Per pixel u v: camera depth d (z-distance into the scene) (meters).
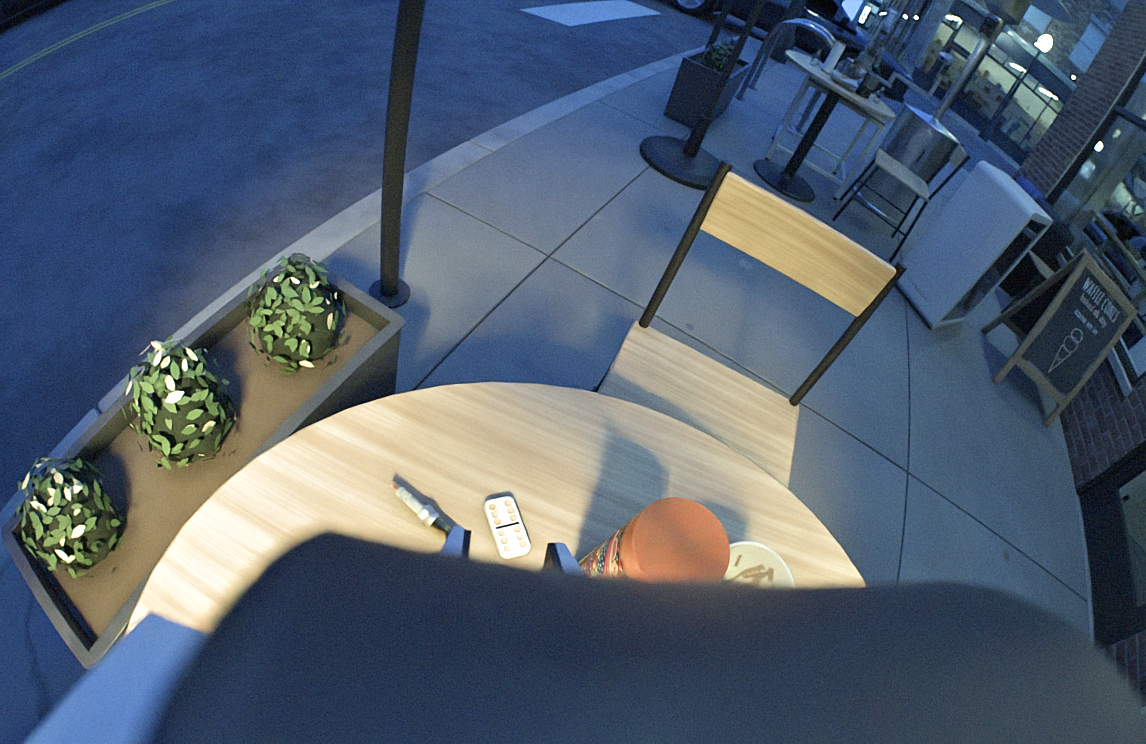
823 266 0.799
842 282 0.803
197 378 0.597
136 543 0.553
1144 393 1.706
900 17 17.918
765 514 0.478
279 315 0.715
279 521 0.345
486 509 0.399
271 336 0.728
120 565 0.521
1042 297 2.167
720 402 0.940
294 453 0.382
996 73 13.735
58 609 0.409
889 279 0.762
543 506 0.422
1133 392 1.799
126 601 0.469
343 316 0.920
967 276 2.061
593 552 0.362
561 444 0.463
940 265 2.184
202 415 0.607
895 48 16.148
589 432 0.480
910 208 2.721
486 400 0.469
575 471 0.451
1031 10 9.707
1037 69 10.886
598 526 0.425
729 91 2.922
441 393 0.459
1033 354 2.132
